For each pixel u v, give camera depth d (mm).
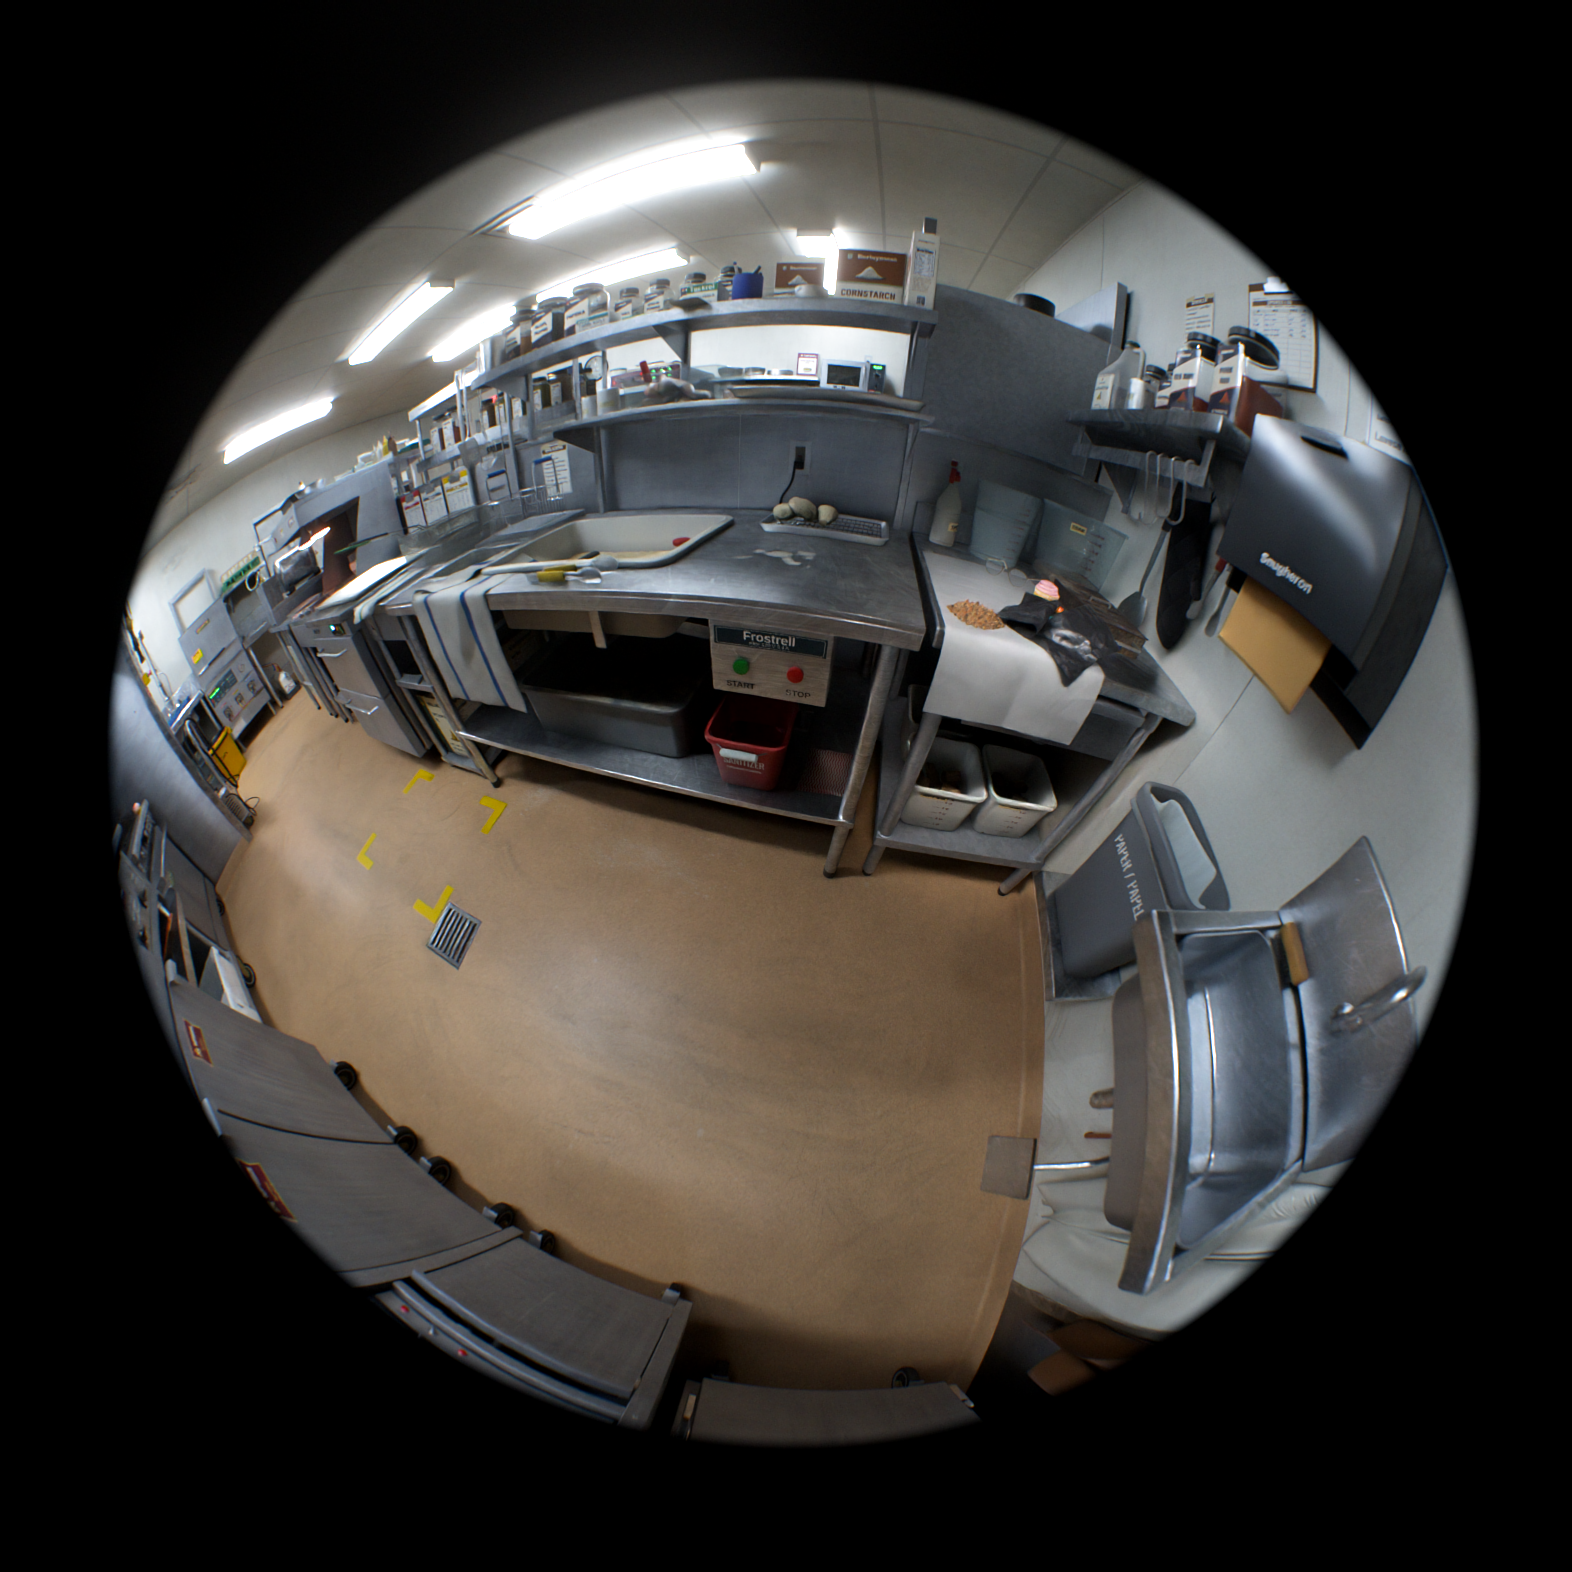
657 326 584
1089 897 647
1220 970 291
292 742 1397
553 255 616
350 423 1292
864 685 1419
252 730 1414
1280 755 310
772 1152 667
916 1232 480
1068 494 850
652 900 1146
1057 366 612
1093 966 583
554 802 1364
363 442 1691
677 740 1056
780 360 2361
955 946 1091
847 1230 501
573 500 1166
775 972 1025
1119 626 600
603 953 1006
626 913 1105
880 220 623
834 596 624
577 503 1175
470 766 1352
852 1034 907
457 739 1292
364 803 1206
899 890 1226
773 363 2391
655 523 1019
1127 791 760
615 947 1025
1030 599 696
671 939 1066
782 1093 785
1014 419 804
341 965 691
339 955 712
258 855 770
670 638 1302
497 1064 697
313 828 1026
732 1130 703
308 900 787
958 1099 760
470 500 1141
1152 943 270
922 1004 966
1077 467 842
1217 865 412
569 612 825
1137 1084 220
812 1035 903
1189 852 478
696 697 1085
